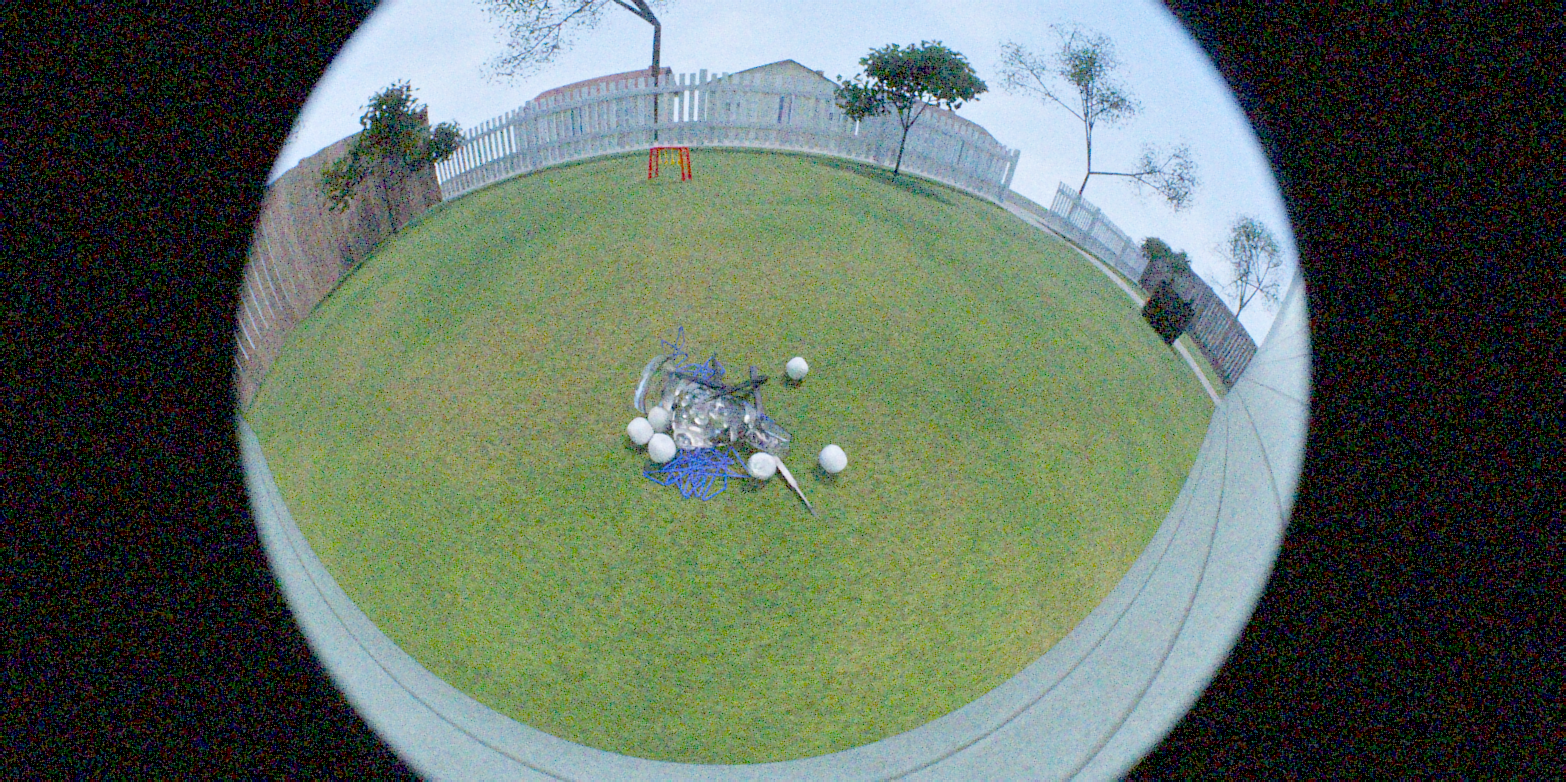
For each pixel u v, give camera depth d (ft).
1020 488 1.065
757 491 1.032
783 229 2.797
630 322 1.611
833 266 2.307
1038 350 1.891
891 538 0.931
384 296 1.761
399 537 0.511
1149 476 1.030
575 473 0.976
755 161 6.265
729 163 5.812
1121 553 0.716
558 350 1.408
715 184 4.101
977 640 0.629
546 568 0.708
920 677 0.566
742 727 0.461
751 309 1.782
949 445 1.225
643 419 1.095
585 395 1.233
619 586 0.733
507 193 4.906
